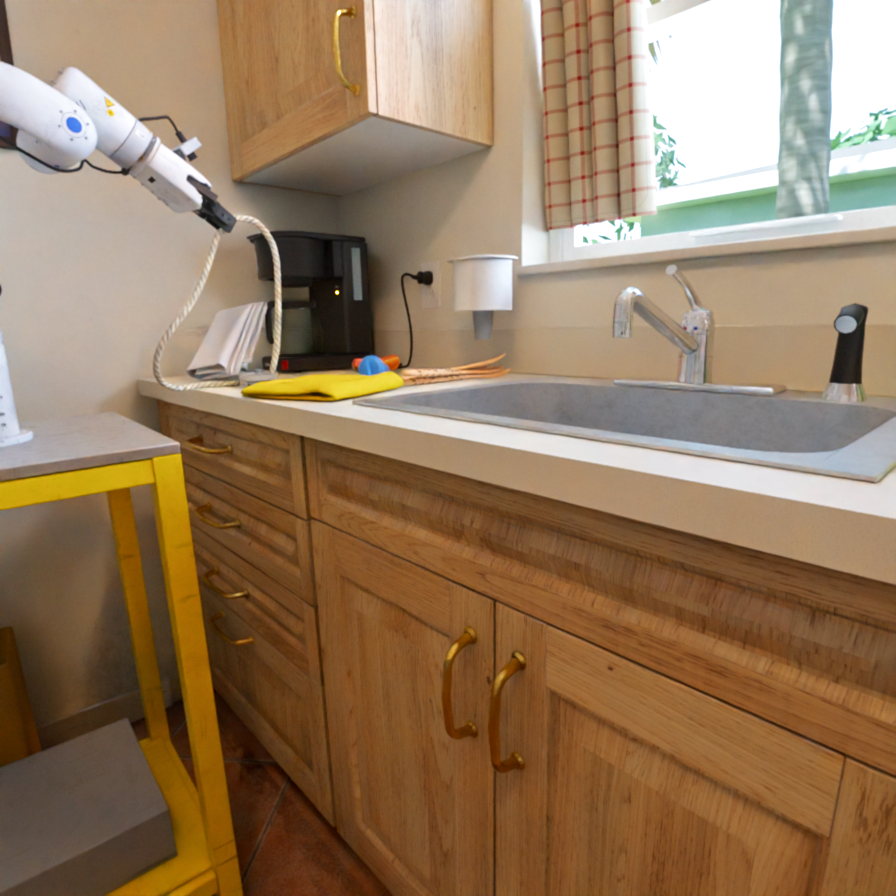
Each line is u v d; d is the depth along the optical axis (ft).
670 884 1.671
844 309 2.266
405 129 3.645
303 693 3.447
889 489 1.184
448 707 2.112
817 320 2.762
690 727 1.533
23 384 4.084
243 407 3.068
